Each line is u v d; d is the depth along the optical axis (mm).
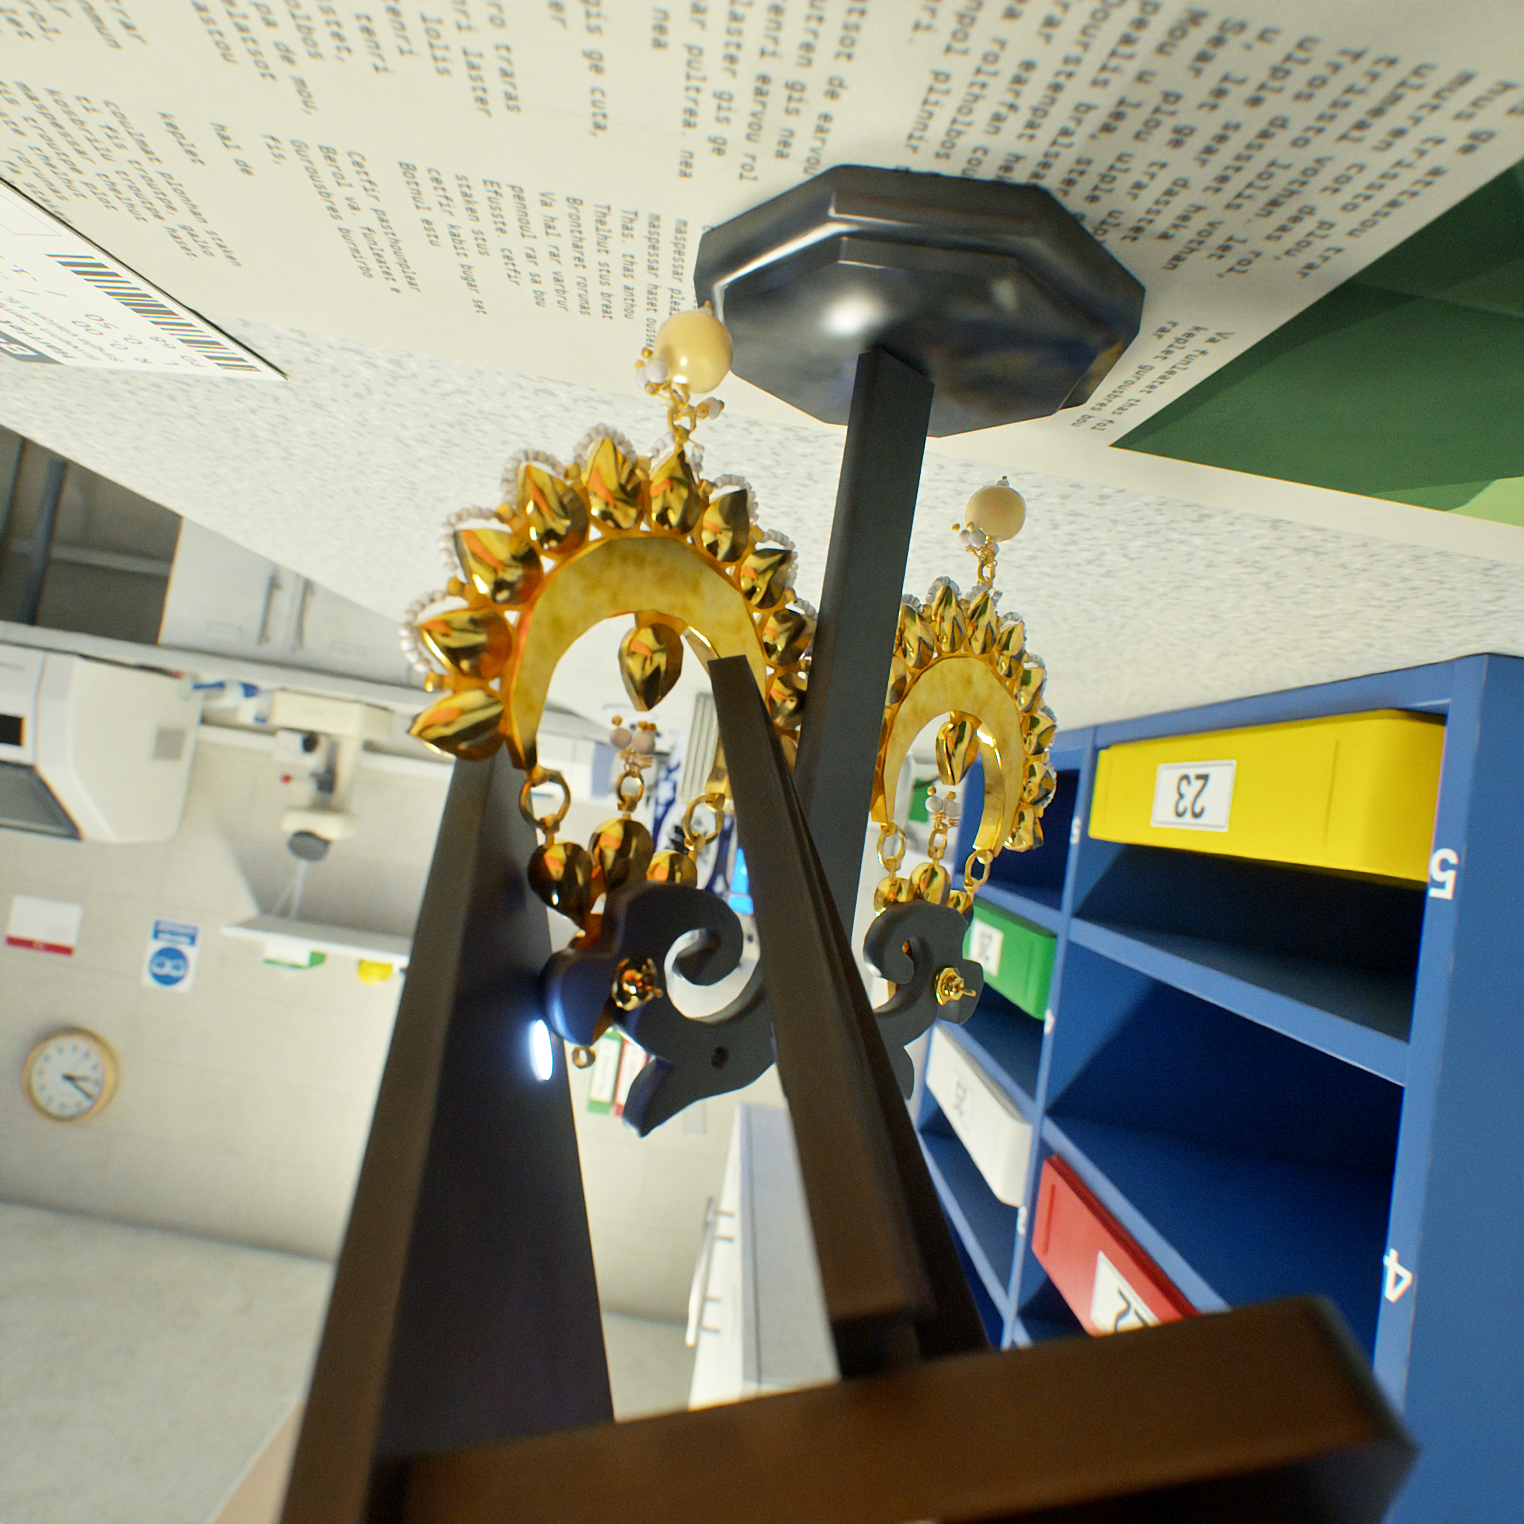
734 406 177
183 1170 2826
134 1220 2818
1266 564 219
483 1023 81
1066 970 533
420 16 94
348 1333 54
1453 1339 249
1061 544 228
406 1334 55
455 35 96
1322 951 532
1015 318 115
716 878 1308
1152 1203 417
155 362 202
